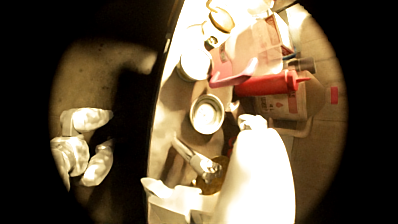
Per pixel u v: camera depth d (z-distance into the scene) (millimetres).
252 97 376
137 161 1001
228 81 181
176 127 258
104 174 376
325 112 319
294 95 245
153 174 234
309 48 375
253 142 67
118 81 889
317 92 210
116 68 867
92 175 303
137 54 949
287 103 268
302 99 227
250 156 56
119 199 891
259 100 351
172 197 70
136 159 996
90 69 747
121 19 817
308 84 217
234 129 347
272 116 343
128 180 951
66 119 253
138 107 996
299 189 348
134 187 978
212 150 310
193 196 68
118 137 880
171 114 251
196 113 269
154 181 96
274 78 217
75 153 236
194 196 68
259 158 52
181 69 213
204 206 57
